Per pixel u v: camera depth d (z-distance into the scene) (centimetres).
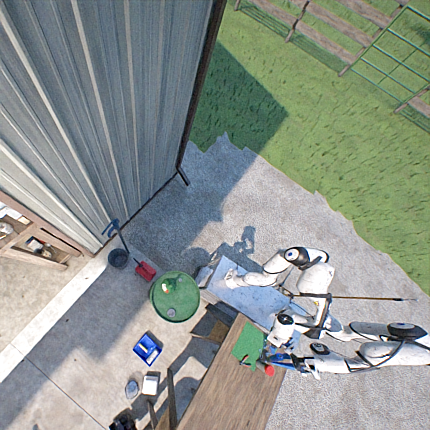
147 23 64.6
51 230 95.1
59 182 80.2
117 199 139.4
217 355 99.1
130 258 183.4
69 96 59.3
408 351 58.3
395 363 60.4
